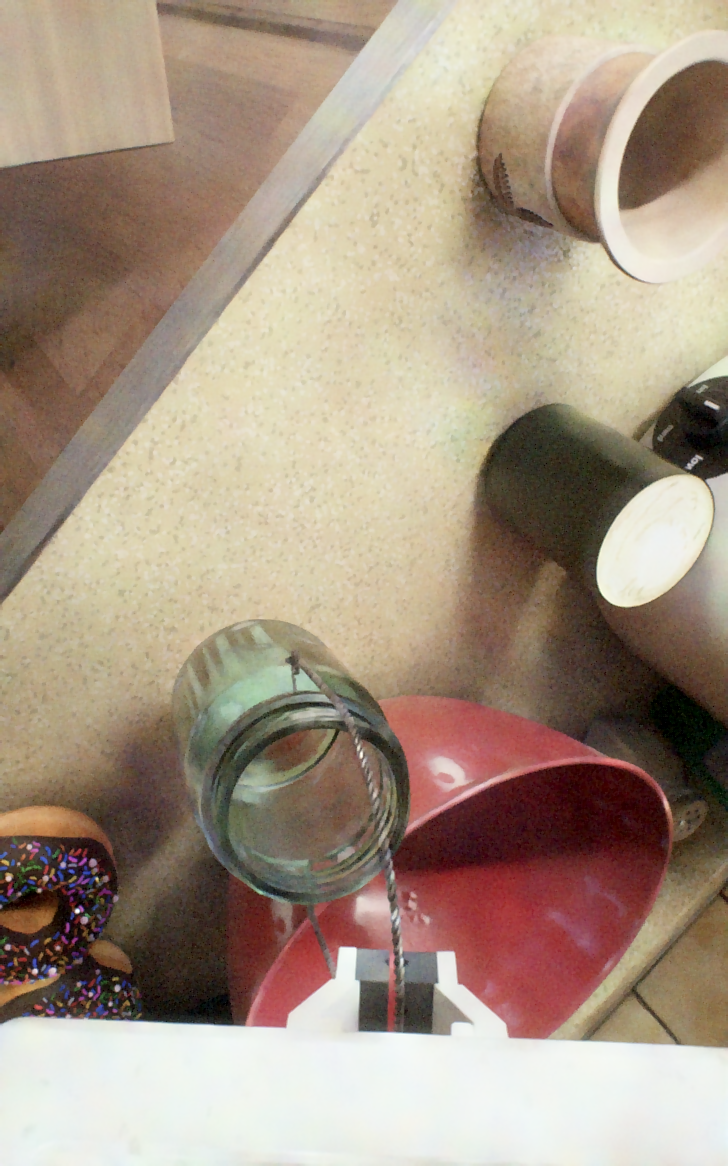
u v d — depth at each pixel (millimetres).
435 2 427
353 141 433
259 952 477
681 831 707
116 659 512
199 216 590
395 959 243
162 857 603
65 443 593
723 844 795
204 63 691
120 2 484
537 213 453
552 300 531
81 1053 220
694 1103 209
